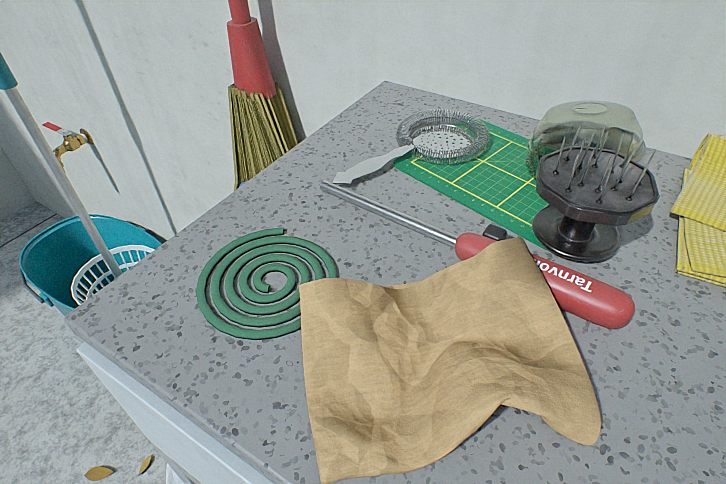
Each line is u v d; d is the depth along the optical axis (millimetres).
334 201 425
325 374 285
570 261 363
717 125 434
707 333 312
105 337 323
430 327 316
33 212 1842
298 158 477
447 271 325
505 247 310
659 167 449
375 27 570
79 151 1327
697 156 429
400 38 560
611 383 288
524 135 497
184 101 890
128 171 1224
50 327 1432
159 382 297
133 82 949
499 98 536
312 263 364
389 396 279
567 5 443
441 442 247
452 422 245
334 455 247
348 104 668
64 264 1416
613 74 457
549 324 292
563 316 326
